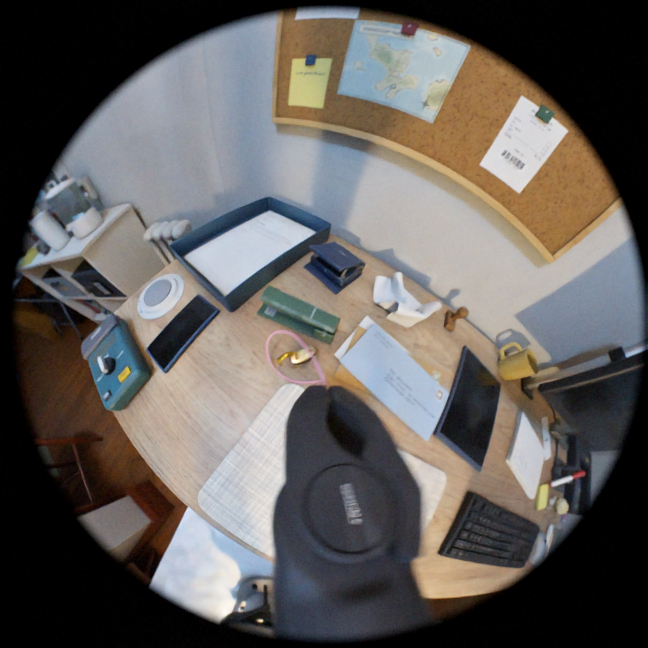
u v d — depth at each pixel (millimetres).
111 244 383
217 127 303
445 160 189
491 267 281
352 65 115
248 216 409
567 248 136
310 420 89
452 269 348
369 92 149
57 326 558
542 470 211
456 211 252
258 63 134
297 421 87
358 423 94
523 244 204
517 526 127
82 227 248
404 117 164
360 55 96
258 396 227
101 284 422
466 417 257
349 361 271
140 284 597
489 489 192
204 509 129
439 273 377
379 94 146
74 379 504
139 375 169
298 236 398
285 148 313
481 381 304
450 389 291
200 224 653
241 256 332
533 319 274
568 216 110
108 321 171
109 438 475
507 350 383
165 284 261
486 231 241
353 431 99
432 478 201
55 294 356
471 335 377
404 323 327
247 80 172
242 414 210
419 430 235
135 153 268
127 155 257
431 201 268
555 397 153
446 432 238
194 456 164
